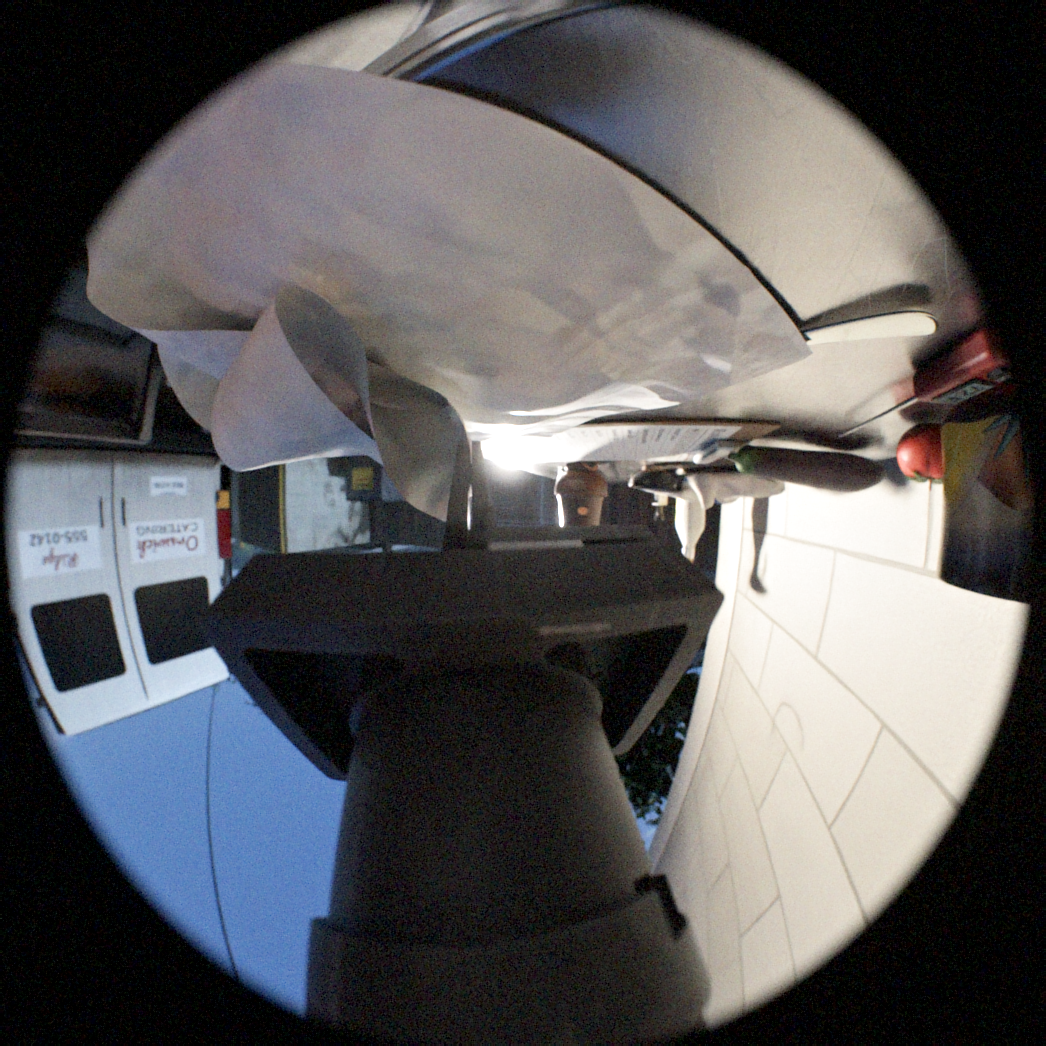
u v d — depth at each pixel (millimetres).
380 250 56
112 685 947
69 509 762
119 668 1025
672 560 57
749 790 479
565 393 127
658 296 76
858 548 303
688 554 816
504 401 128
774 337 84
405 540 5754
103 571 1001
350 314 76
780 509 574
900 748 151
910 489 200
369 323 81
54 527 659
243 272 54
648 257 62
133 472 1202
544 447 377
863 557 291
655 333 94
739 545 829
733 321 82
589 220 53
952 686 108
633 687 71
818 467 234
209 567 1817
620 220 52
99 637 920
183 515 1603
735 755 610
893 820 115
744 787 506
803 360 101
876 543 264
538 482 3475
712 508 3637
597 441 327
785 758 388
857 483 220
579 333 93
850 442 201
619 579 50
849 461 222
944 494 78
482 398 125
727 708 751
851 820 176
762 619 627
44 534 588
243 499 5091
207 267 50
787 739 403
